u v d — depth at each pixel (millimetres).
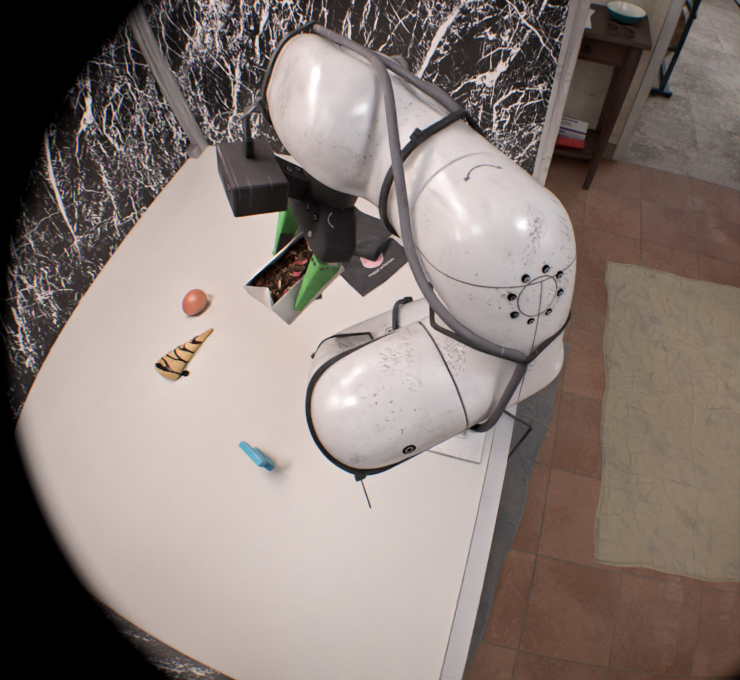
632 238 1951
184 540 570
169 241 854
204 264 824
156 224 879
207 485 612
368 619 532
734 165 2271
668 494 1377
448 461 643
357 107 213
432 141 208
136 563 546
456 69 705
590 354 1642
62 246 702
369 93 216
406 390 221
